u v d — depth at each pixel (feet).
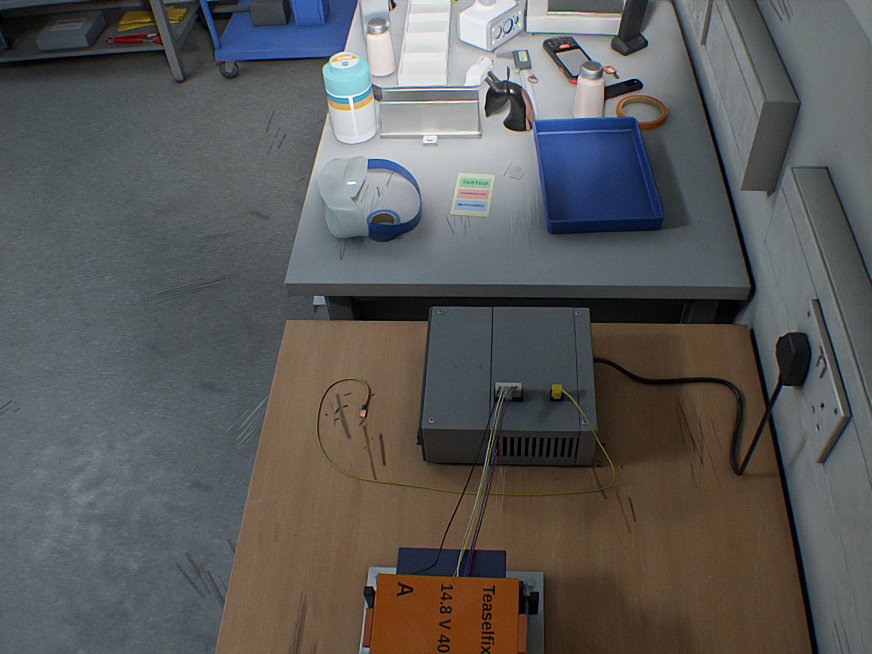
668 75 5.058
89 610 5.987
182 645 5.794
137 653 5.759
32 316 8.031
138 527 6.446
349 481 3.499
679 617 3.026
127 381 7.427
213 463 6.815
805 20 3.141
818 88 3.035
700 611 3.035
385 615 2.641
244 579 3.225
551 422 3.285
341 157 4.673
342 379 3.848
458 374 3.465
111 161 9.621
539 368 3.462
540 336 3.573
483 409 3.344
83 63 11.206
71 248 8.656
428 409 3.358
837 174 2.873
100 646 5.797
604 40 5.356
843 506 2.409
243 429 7.025
